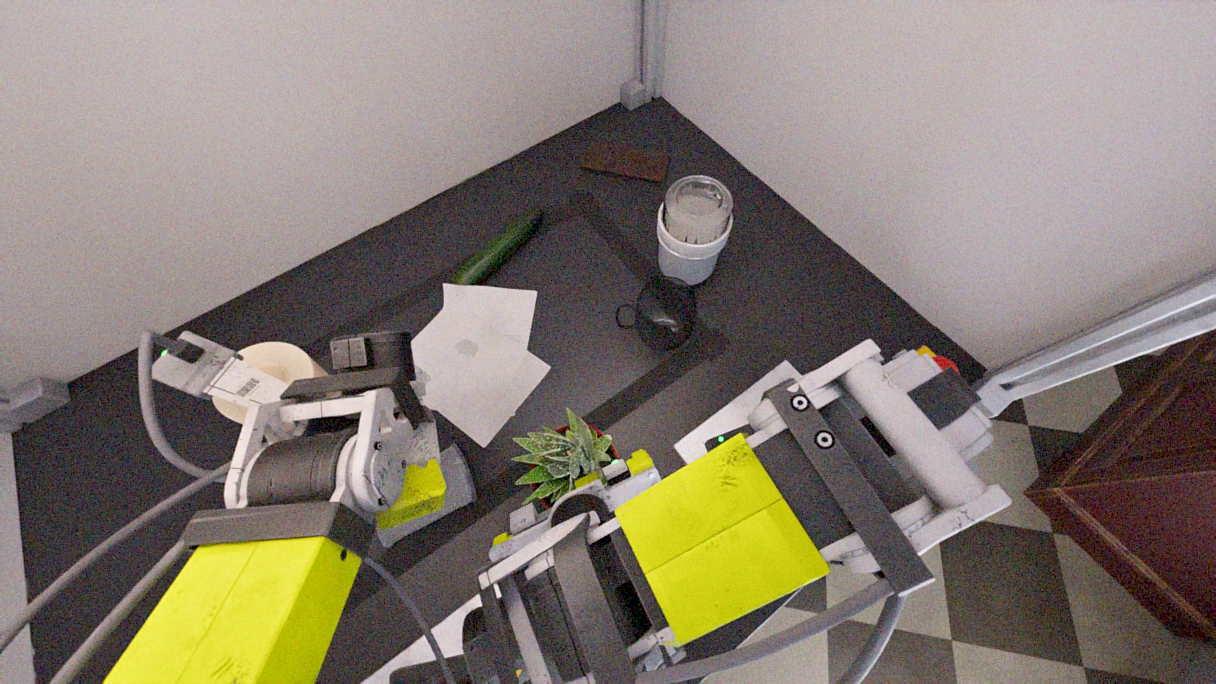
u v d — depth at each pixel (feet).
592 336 2.145
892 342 2.083
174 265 2.014
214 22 1.513
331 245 2.415
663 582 0.653
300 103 1.837
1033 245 1.576
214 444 1.968
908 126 1.705
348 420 1.057
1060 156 1.376
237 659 0.565
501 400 2.013
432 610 1.663
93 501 1.876
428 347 2.143
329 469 0.780
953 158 1.635
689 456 1.824
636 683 0.610
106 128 1.549
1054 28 1.233
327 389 0.934
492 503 1.823
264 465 0.794
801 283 2.239
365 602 1.682
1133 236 1.338
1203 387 3.430
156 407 2.054
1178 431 3.167
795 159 2.256
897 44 1.580
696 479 0.663
